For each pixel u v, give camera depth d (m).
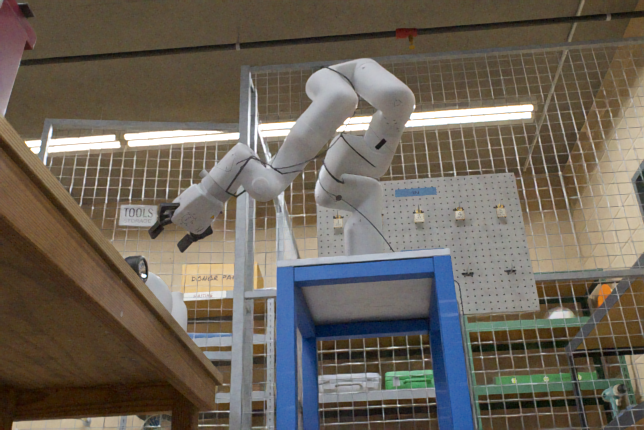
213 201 1.574
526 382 4.028
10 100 4.152
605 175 4.234
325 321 1.778
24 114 4.281
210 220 1.624
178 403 1.977
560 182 5.094
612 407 3.476
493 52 2.952
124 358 1.846
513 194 2.583
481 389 3.975
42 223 1.034
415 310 1.725
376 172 1.684
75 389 2.086
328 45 3.811
